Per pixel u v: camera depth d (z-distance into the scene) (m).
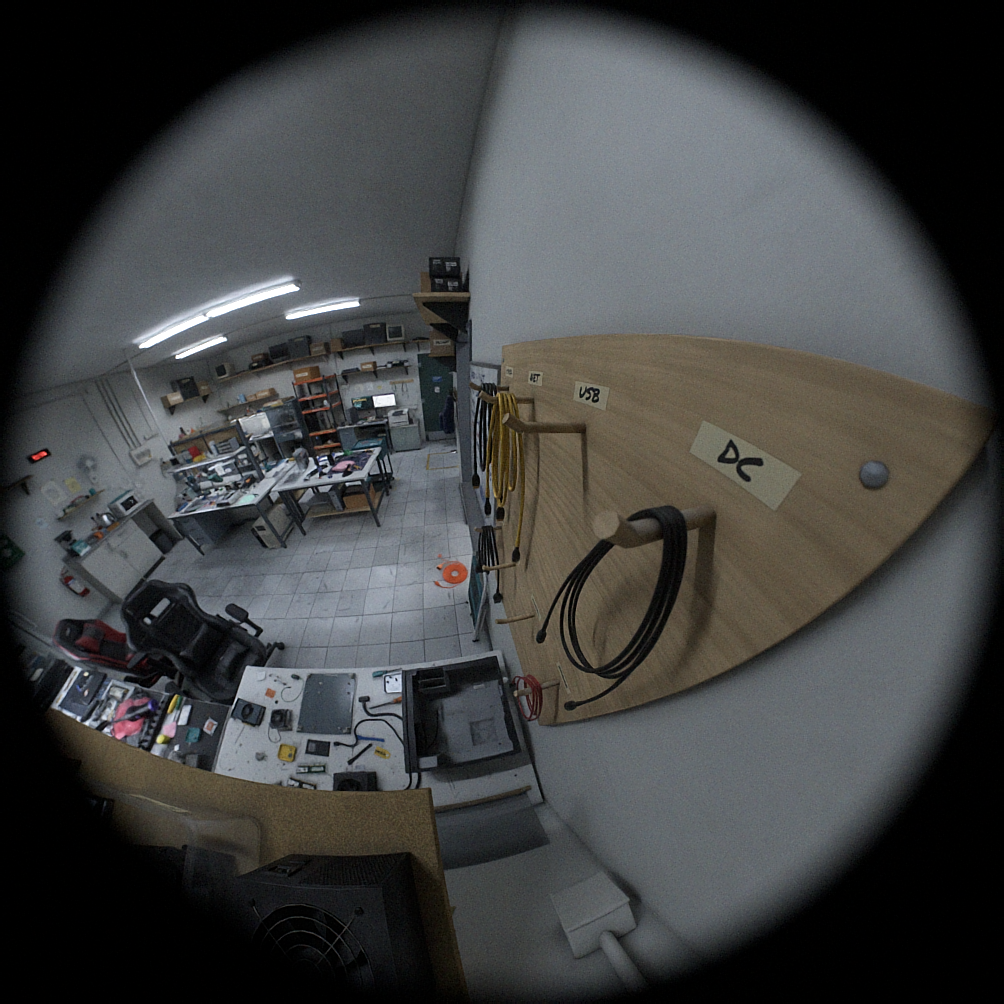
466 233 0.726
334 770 0.474
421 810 0.134
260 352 2.950
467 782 0.528
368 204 0.629
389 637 1.630
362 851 0.085
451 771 0.556
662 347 0.095
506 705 0.659
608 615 0.176
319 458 2.656
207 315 1.007
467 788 0.510
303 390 3.752
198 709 0.426
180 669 0.580
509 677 0.924
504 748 0.628
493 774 0.557
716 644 0.080
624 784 0.148
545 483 0.287
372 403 4.282
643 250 0.093
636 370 0.118
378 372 4.085
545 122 0.093
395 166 0.424
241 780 0.098
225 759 0.337
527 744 0.691
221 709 0.479
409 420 4.754
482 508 0.993
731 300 0.061
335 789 0.389
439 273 0.717
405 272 1.675
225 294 0.929
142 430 1.426
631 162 0.062
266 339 2.863
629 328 0.130
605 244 0.119
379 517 2.903
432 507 3.140
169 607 0.661
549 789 0.430
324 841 0.082
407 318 3.605
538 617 0.369
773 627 0.054
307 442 4.424
